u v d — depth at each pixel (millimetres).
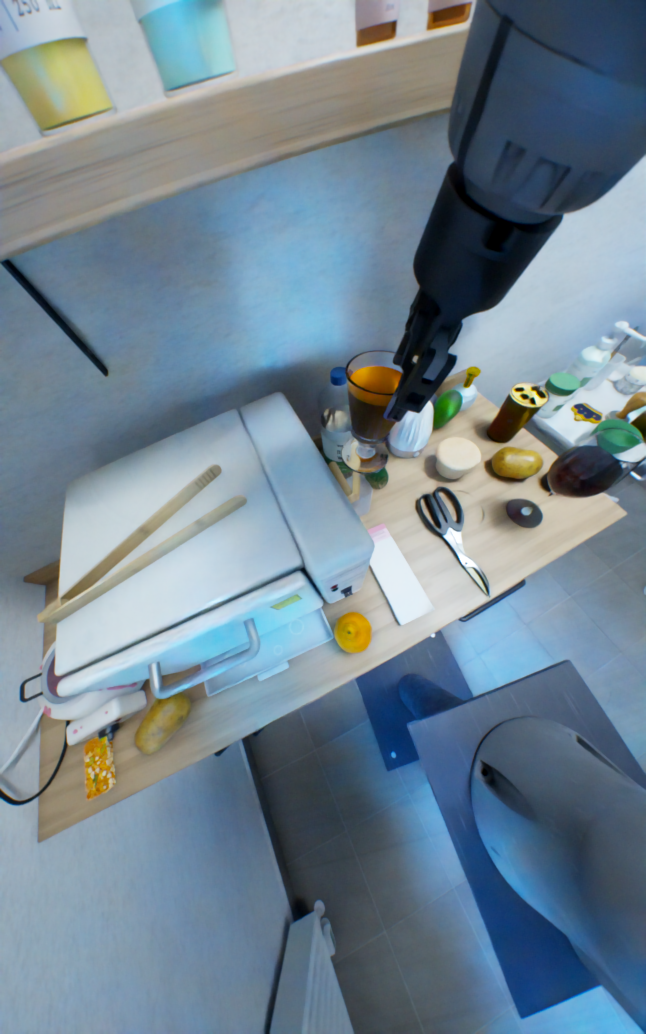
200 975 495
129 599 259
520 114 87
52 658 405
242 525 280
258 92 113
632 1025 659
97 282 262
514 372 791
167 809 616
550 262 498
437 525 533
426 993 737
